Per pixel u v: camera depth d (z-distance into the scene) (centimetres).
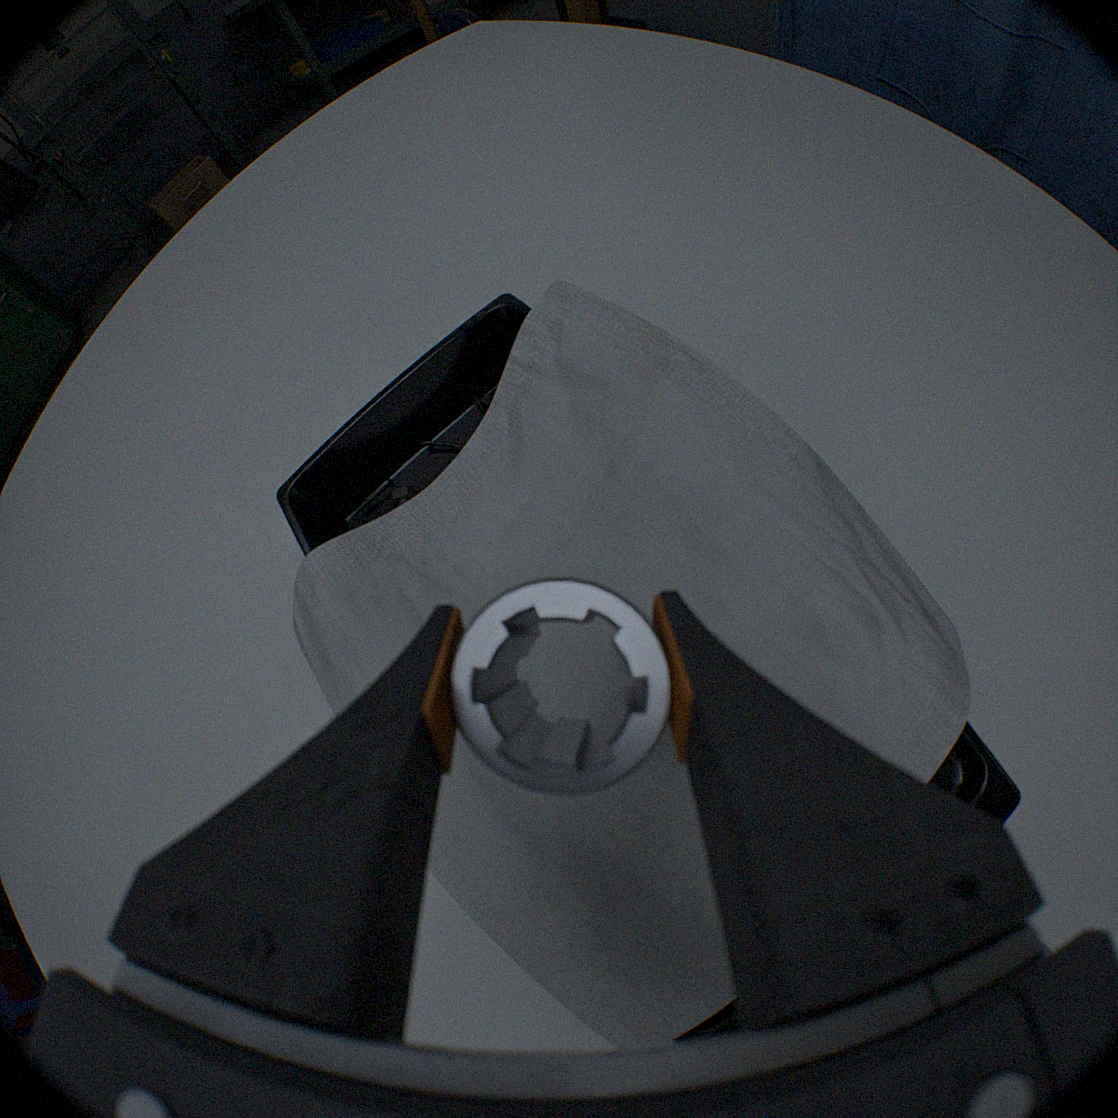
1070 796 14.7
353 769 5.9
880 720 14.1
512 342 24.4
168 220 175.0
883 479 20.9
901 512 20.4
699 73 32.9
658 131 30.4
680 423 18.5
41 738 27.5
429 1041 17.5
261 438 28.6
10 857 25.7
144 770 24.4
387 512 24.9
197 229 41.8
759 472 17.5
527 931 14.7
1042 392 20.0
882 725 14.1
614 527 19.7
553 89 35.1
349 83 205.5
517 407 22.7
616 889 14.3
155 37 95.3
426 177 33.4
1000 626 18.0
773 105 29.9
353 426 22.3
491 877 15.0
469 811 15.9
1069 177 26.6
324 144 40.5
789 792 5.2
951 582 19.1
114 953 21.1
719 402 18.9
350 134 39.9
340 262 32.0
